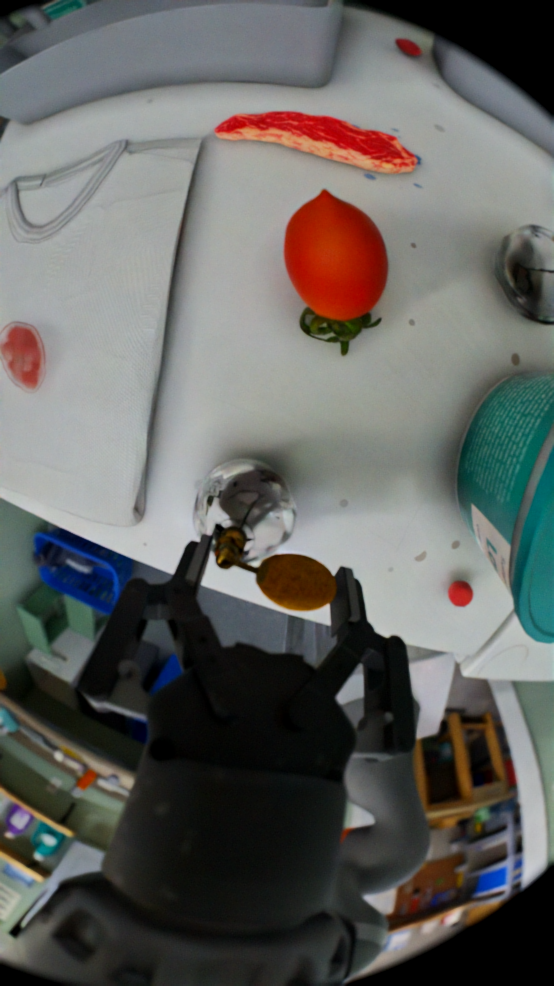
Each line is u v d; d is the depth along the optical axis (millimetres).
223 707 84
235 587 255
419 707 451
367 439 180
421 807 237
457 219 98
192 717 87
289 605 142
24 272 195
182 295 181
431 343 143
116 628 112
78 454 236
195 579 140
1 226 180
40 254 186
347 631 127
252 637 1592
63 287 191
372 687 112
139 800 56
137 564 1636
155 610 133
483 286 112
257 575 148
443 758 1225
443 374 147
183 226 160
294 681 100
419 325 142
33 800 984
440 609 202
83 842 759
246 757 75
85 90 91
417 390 157
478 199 81
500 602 179
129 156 135
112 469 226
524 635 181
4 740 1275
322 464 196
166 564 269
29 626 1417
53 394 228
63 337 207
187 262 170
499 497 106
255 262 159
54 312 201
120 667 98
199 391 203
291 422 192
